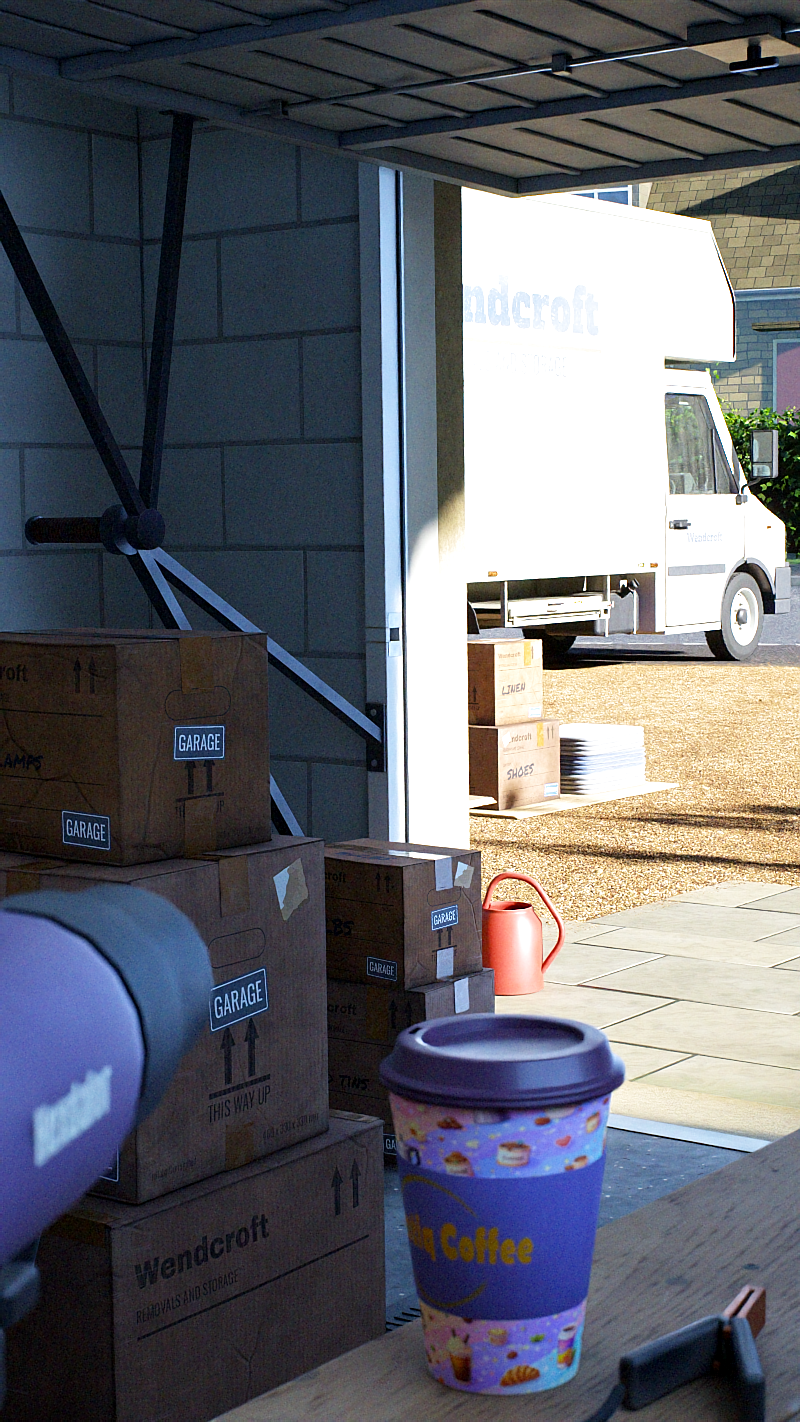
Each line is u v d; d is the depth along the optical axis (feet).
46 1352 7.354
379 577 14.887
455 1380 2.492
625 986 18.470
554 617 51.835
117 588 16.163
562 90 12.771
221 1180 7.619
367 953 13.523
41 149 15.397
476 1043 2.542
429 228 15.400
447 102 13.115
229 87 12.749
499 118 13.277
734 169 14.623
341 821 15.506
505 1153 2.415
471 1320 2.464
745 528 57.188
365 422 14.857
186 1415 7.473
